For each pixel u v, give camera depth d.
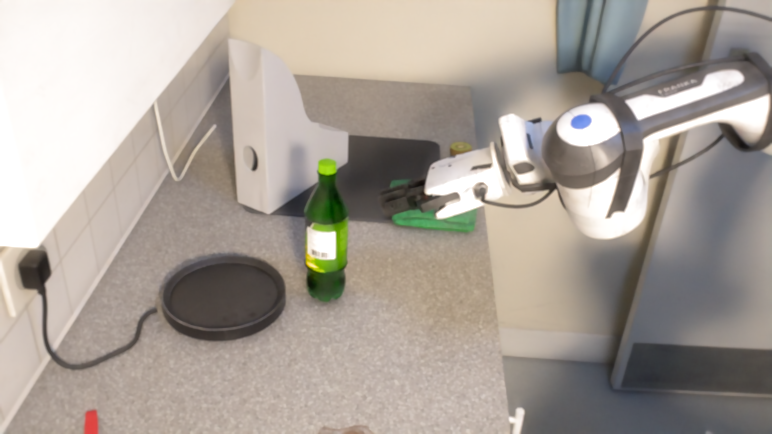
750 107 0.804
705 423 2.187
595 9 1.726
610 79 0.869
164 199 1.358
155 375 0.981
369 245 1.265
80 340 1.030
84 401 0.936
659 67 1.877
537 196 2.090
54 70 0.321
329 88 1.843
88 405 0.931
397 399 0.966
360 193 1.406
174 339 1.042
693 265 2.026
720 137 0.944
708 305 2.097
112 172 1.175
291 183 1.356
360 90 1.843
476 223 1.343
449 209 0.977
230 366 1.002
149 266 1.183
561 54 1.854
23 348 0.929
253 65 1.194
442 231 1.314
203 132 1.599
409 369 1.015
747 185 1.893
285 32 1.880
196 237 1.259
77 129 0.348
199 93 1.633
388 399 0.966
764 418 2.216
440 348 1.054
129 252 1.212
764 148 0.841
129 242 1.236
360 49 1.893
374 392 0.975
